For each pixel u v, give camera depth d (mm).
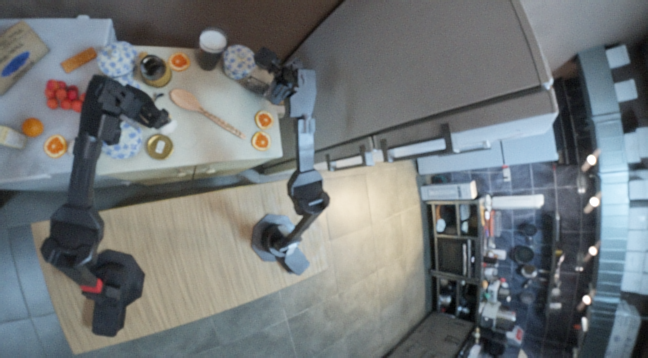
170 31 731
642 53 840
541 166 2107
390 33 606
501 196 2585
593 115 1137
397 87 625
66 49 406
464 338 2196
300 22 897
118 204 1051
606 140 1075
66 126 420
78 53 424
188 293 640
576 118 1692
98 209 968
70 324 379
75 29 417
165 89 558
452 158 2559
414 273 2833
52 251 214
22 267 625
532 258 2164
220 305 700
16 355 479
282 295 1665
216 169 917
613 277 1014
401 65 599
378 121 706
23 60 297
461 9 417
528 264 2210
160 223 620
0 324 469
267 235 789
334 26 812
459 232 2642
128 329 489
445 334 2384
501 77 384
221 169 955
